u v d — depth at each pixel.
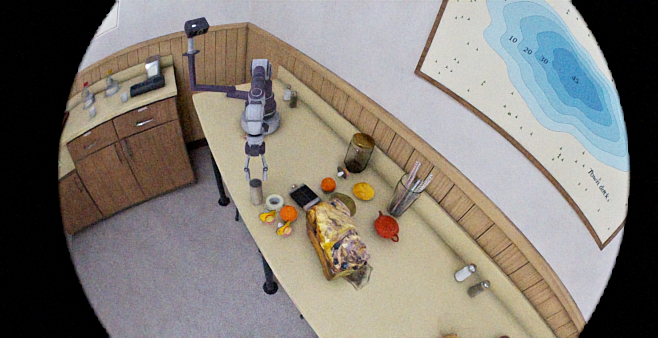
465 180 0.646
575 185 0.381
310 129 1.033
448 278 0.661
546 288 0.480
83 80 0.712
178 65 1.341
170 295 1.063
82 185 0.816
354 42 0.821
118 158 0.983
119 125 0.904
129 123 0.957
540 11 0.302
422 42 0.616
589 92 0.283
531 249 0.509
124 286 0.930
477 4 0.430
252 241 1.524
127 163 1.083
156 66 1.073
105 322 0.632
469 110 0.586
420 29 0.601
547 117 0.408
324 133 1.036
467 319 0.562
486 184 0.613
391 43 0.701
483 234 0.654
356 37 0.804
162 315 0.945
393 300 0.580
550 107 0.393
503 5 0.376
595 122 0.292
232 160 0.796
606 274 0.274
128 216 1.288
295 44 1.122
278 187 0.766
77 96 0.716
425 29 0.589
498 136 0.542
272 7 1.179
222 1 1.216
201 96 1.038
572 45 0.273
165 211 1.452
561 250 0.439
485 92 0.525
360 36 0.787
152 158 1.224
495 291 0.632
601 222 0.312
